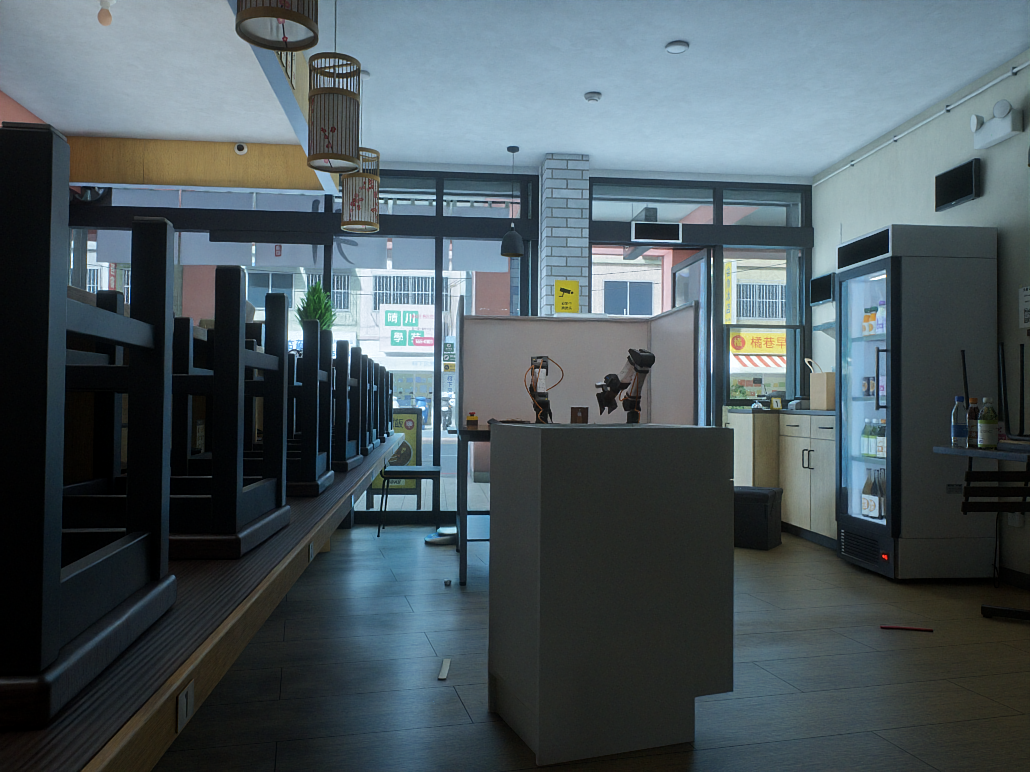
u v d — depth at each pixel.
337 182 5.863
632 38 4.087
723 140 5.654
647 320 5.190
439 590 4.011
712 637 2.275
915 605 3.796
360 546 5.204
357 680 2.709
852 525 4.636
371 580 4.221
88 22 3.966
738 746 2.213
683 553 2.247
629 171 6.391
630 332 5.199
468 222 6.234
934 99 4.863
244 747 2.178
